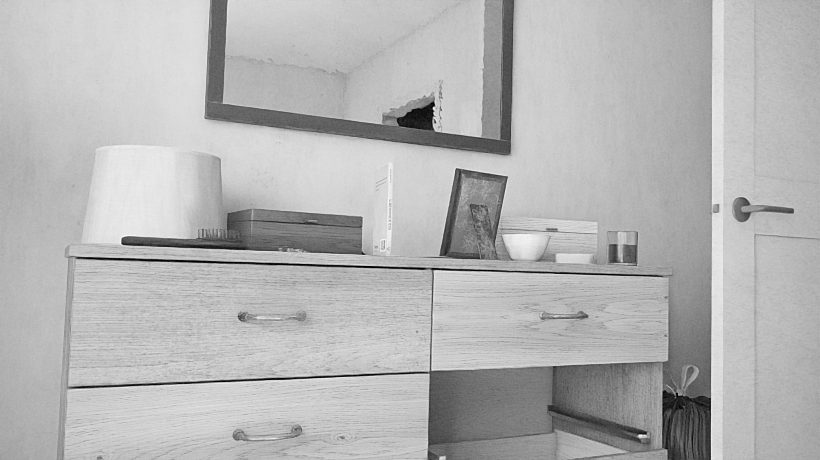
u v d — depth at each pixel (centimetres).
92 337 119.7
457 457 195.6
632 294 175.3
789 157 188.7
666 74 253.4
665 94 252.7
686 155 256.3
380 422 143.1
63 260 163.0
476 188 164.5
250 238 151.4
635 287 175.9
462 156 213.1
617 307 172.9
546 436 209.6
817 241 192.3
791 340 186.0
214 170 148.2
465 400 203.6
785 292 185.7
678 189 253.7
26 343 158.9
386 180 151.5
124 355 121.9
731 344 175.1
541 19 228.8
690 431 204.0
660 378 181.1
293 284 136.0
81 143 165.7
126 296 122.4
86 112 166.4
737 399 175.2
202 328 128.0
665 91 252.8
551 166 228.2
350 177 196.2
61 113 164.0
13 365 157.6
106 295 121.0
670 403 212.0
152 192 137.6
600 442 196.0
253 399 131.6
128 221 136.3
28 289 159.5
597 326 169.8
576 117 233.7
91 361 119.5
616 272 172.4
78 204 164.9
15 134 159.6
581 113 234.8
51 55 163.6
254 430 131.5
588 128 235.9
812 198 191.1
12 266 158.3
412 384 146.7
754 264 180.0
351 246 163.5
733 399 174.6
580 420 199.2
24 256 159.4
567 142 231.6
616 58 242.8
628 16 246.2
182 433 125.7
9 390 157.0
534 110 226.0
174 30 176.3
